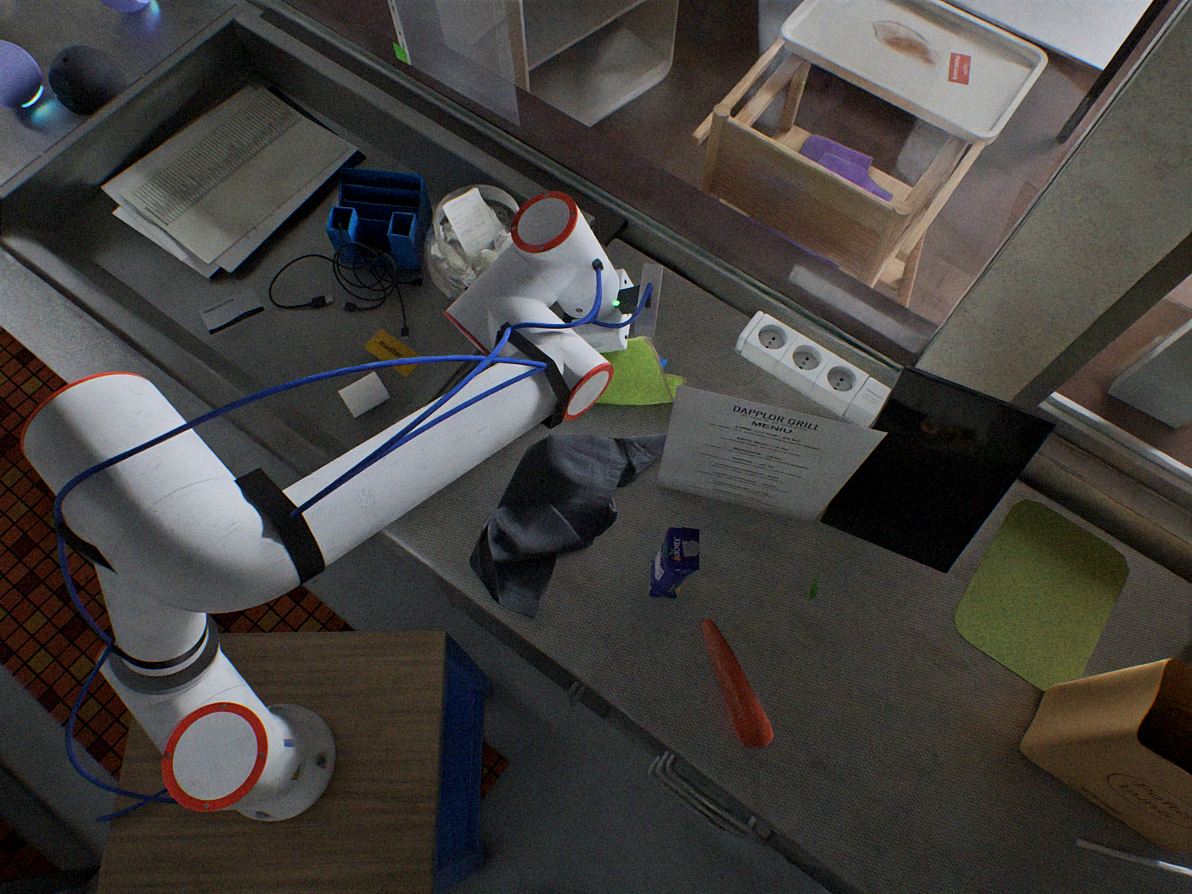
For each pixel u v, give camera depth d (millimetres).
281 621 1785
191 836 1081
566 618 1016
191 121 1373
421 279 1252
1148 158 706
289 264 1243
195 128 1349
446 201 1319
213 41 1325
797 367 1112
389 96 1272
